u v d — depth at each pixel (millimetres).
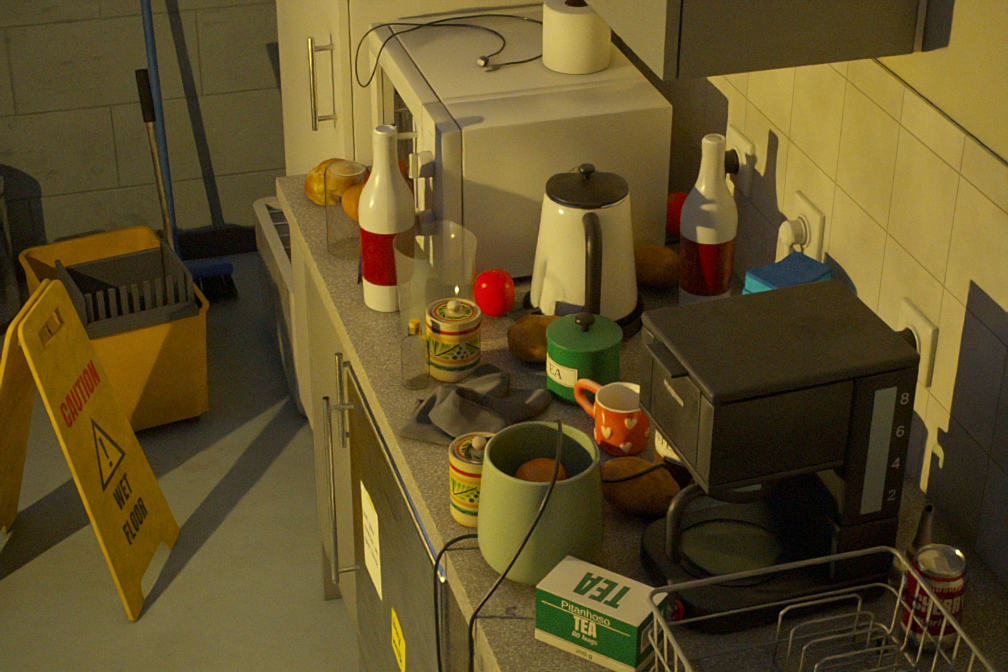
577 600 2062
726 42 2145
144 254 4078
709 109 2889
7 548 3762
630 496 2289
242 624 3560
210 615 3583
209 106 4654
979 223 2145
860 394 2017
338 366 2823
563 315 2676
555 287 2666
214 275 4583
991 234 2123
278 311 4257
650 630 2018
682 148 3025
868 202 2409
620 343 2541
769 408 1981
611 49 2962
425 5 3101
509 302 2735
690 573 2159
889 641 2121
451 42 2982
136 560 3601
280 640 3520
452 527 2304
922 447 2362
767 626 2143
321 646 3506
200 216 4795
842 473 2073
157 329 3971
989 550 2233
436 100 2783
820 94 2501
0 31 4407
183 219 4785
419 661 2532
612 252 2640
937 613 2066
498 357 2659
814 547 2171
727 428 1975
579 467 2228
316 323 3227
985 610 2171
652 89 2821
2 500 3672
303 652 3490
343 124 3165
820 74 2492
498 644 2111
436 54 2937
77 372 3491
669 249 2815
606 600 2062
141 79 4003
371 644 2900
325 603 3617
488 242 2793
